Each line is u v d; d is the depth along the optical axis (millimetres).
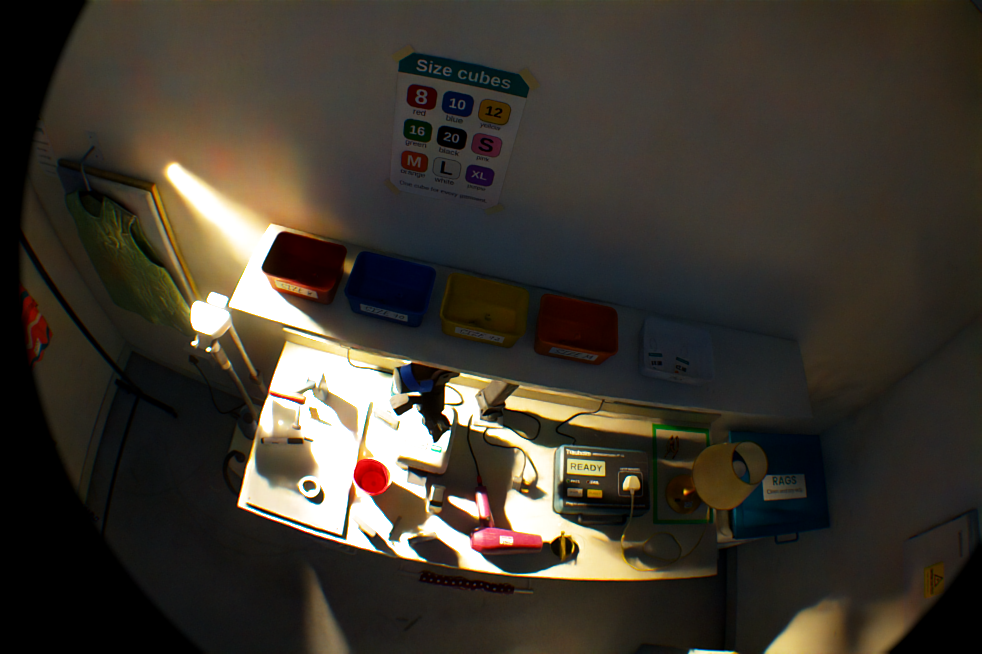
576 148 800
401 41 660
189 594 1220
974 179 710
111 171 867
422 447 1176
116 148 807
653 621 1794
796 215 865
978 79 539
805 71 633
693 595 1920
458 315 976
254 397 1929
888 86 615
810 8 550
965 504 877
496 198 895
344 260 927
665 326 1062
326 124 781
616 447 1469
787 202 843
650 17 609
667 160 802
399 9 618
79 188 816
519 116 756
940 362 1233
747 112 709
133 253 972
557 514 1278
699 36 622
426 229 974
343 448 1213
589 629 1722
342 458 1193
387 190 898
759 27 593
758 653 1473
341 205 935
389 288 969
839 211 843
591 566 1188
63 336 1208
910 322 1126
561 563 1177
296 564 1568
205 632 1123
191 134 790
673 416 1563
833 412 1620
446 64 688
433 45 665
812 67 625
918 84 593
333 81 713
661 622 1795
